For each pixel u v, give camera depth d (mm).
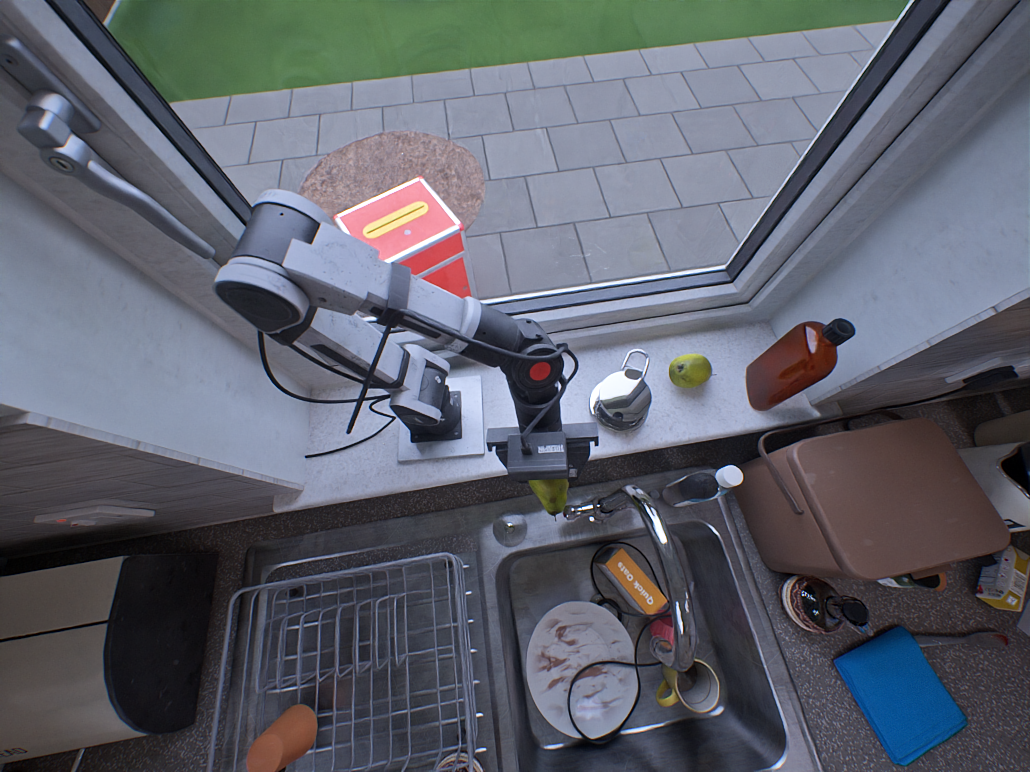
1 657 529
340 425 688
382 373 466
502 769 606
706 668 736
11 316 289
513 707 660
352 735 611
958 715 617
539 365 404
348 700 649
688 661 401
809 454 589
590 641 810
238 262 281
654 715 764
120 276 380
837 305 606
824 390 655
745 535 741
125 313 379
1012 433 743
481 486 786
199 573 689
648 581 729
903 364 541
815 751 607
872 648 652
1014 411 834
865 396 693
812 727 622
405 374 498
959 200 433
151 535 758
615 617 794
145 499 533
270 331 339
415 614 699
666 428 677
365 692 653
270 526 761
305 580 612
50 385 307
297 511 772
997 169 397
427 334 367
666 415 686
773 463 639
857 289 569
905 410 838
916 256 484
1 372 278
